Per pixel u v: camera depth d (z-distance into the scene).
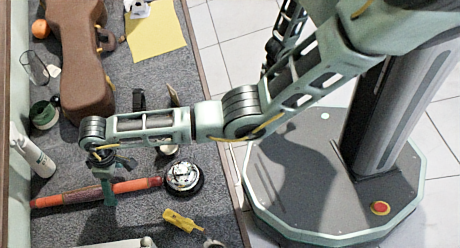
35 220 1.224
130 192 1.142
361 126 1.250
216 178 1.066
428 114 1.682
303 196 1.475
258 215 1.581
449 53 0.930
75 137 1.295
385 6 0.576
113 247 0.943
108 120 0.926
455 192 1.547
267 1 2.188
